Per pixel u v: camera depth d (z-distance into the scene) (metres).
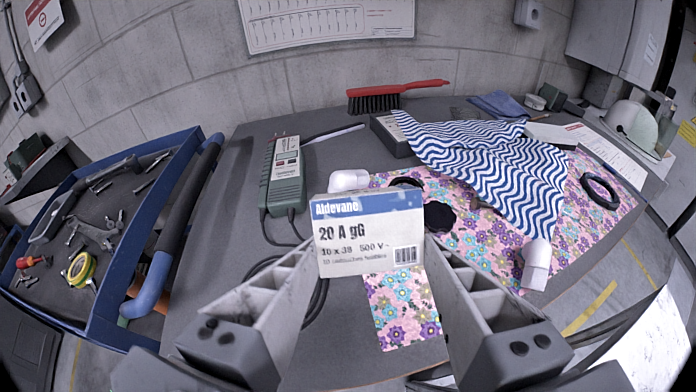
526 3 0.365
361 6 0.403
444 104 0.541
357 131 0.446
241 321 0.059
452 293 0.061
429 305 0.176
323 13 0.403
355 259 0.102
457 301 0.056
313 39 0.440
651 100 0.788
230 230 0.270
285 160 0.338
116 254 0.165
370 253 0.102
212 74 0.445
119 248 0.172
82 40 0.251
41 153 0.309
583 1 0.329
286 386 0.131
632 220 0.178
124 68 0.354
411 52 0.499
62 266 0.166
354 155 0.380
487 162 0.298
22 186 0.196
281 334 0.055
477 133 0.396
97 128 0.418
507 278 0.180
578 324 0.575
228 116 0.528
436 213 0.244
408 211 0.101
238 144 0.455
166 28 0.337
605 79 0.495
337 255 0.102
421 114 0.494
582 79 0.600
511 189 0.271
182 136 0.422
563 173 0.262
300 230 0.265
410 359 0.144
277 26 0.404
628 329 0.097
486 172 0.288
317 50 0.465
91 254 0.193
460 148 0.359
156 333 0.362
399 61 0.513
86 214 0.265
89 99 0.356
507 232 0.220
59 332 0.503
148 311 0.140
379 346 0.156
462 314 0.050
